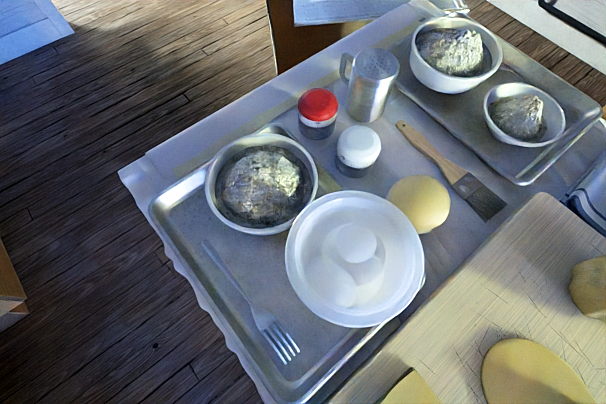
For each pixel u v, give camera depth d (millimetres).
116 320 1216
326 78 532
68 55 1799
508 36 1915
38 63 1770
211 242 410
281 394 326
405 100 519
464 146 482
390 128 495
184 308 1238
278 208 372
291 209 382
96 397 1110
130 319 1218
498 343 340
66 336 1190
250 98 511
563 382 323
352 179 456
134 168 456
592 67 1815
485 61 486
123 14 1950
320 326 369
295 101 511
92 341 1185
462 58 459
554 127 452
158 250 1333
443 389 325
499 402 316
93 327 1205
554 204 415
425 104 483
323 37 913
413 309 382
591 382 330
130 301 1246
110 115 1625
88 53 1807
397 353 339
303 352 358
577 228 402
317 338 364
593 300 331
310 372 348
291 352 342
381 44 568
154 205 410
